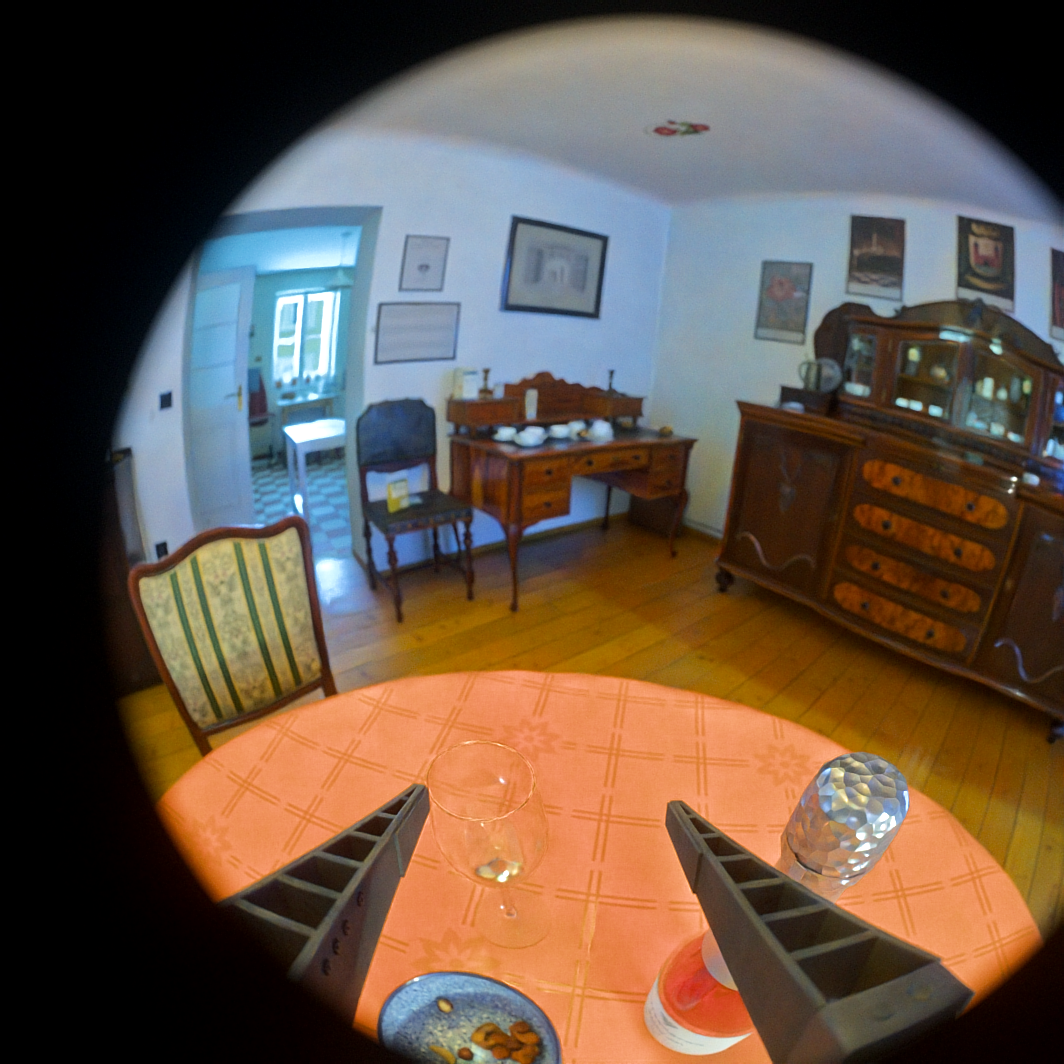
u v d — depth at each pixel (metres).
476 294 2.285
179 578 0.601
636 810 0.491
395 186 1.644
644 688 0.690
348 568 2.529
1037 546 1.527
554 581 2.692
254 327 4.047
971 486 1.654
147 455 1.235
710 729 0.628
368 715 0.554
